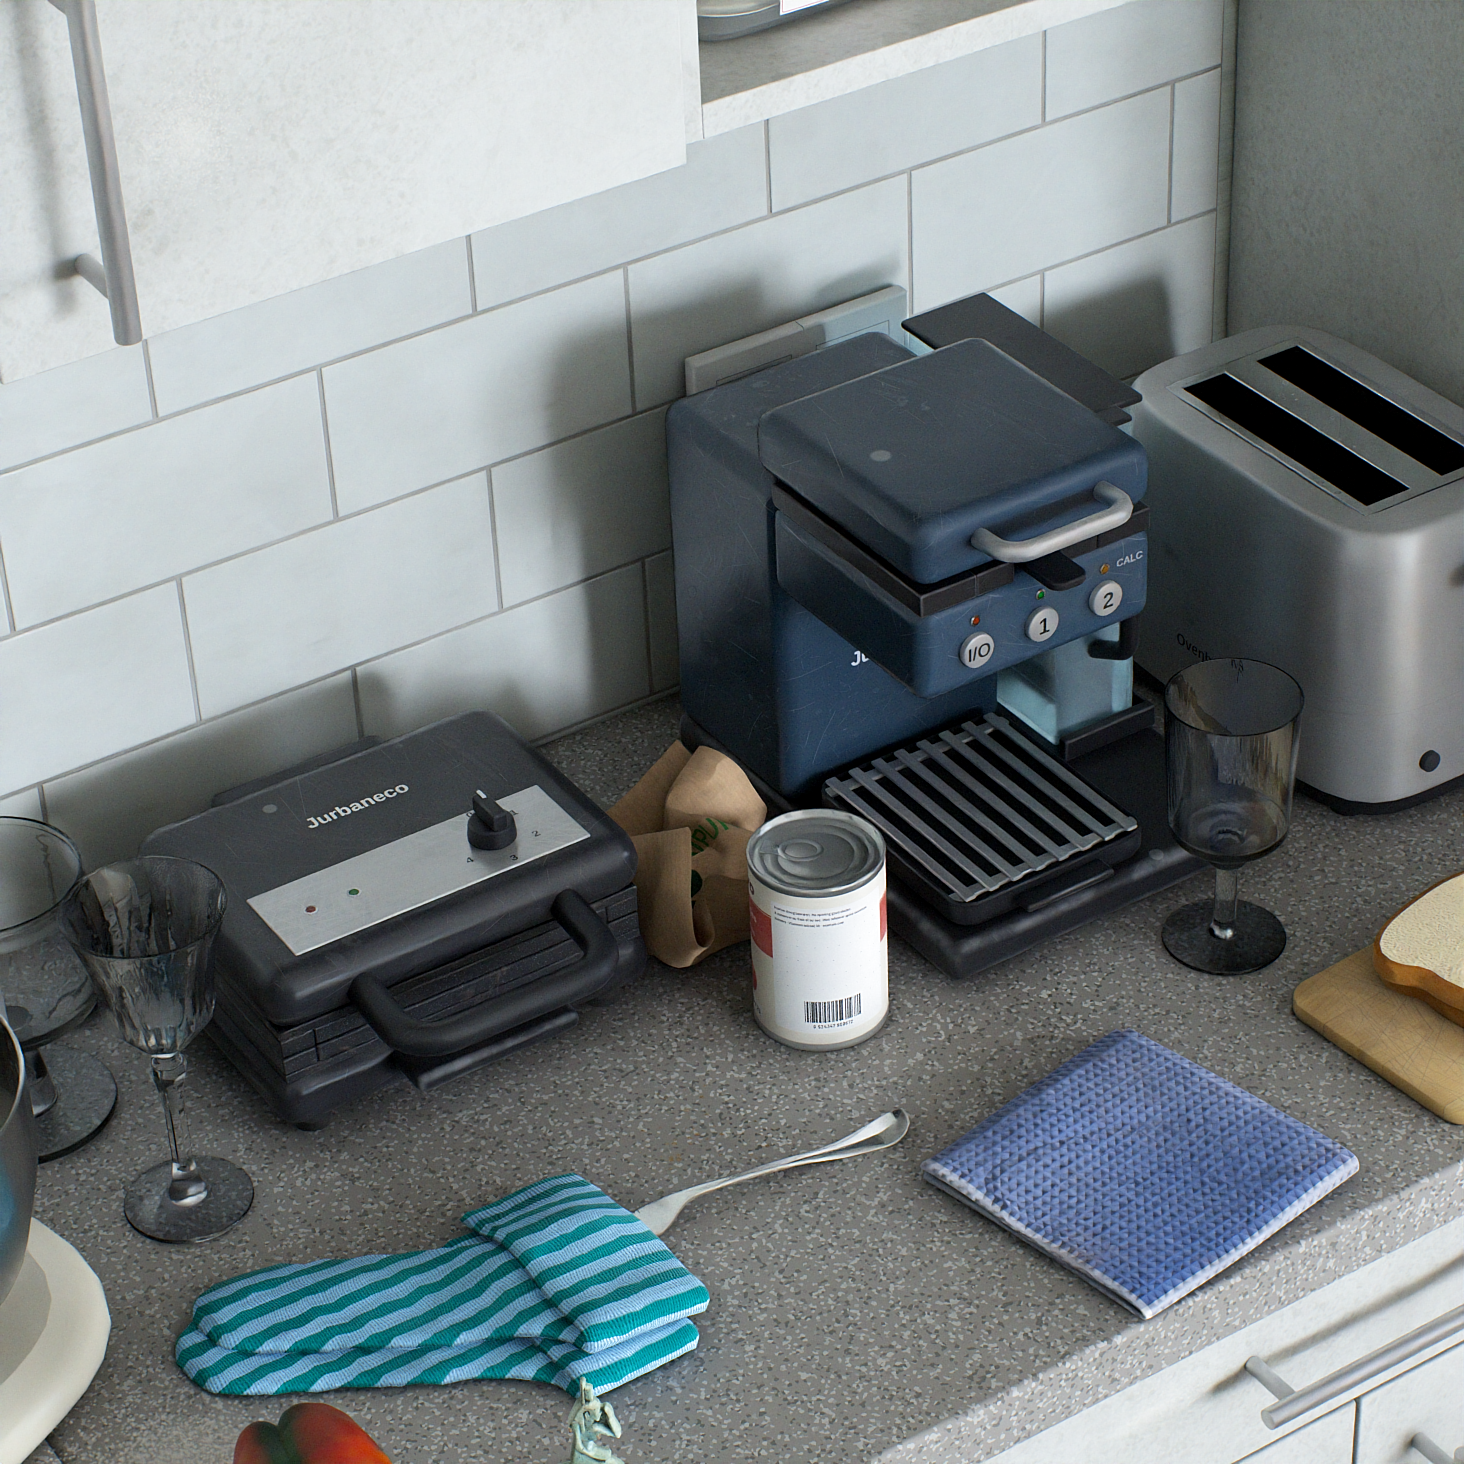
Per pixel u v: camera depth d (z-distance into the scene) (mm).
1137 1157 2003
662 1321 1896
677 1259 1936
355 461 2179
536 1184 1999
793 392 2195
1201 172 2440
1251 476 2216
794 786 2226
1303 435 2266
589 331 2228
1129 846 2168
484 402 2210
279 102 1648
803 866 2063
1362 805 2245
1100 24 2335
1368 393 2292
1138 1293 1919
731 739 2262
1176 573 2300
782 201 2262
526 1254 1931
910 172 2308
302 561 2191
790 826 2093
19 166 1594
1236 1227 1955
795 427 2084
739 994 2145
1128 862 2175
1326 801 2256
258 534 2165
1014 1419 1892
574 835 2081
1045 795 2226
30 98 1582
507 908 2051
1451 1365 2162
